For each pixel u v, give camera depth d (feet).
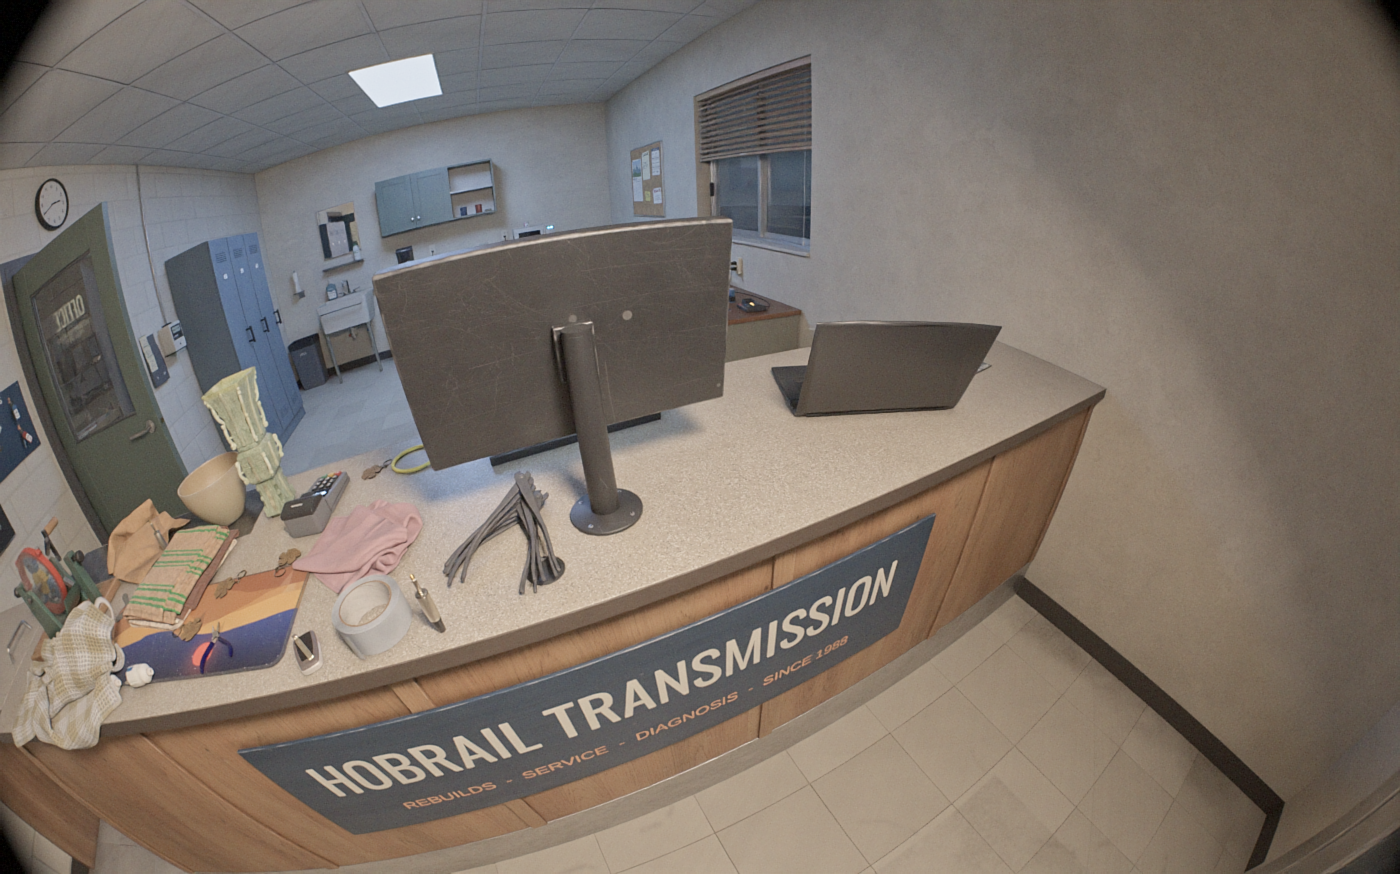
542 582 2.009
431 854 2.517
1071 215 3.626
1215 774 2.577
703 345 2.455
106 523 3.498
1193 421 3.025
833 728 4.257
